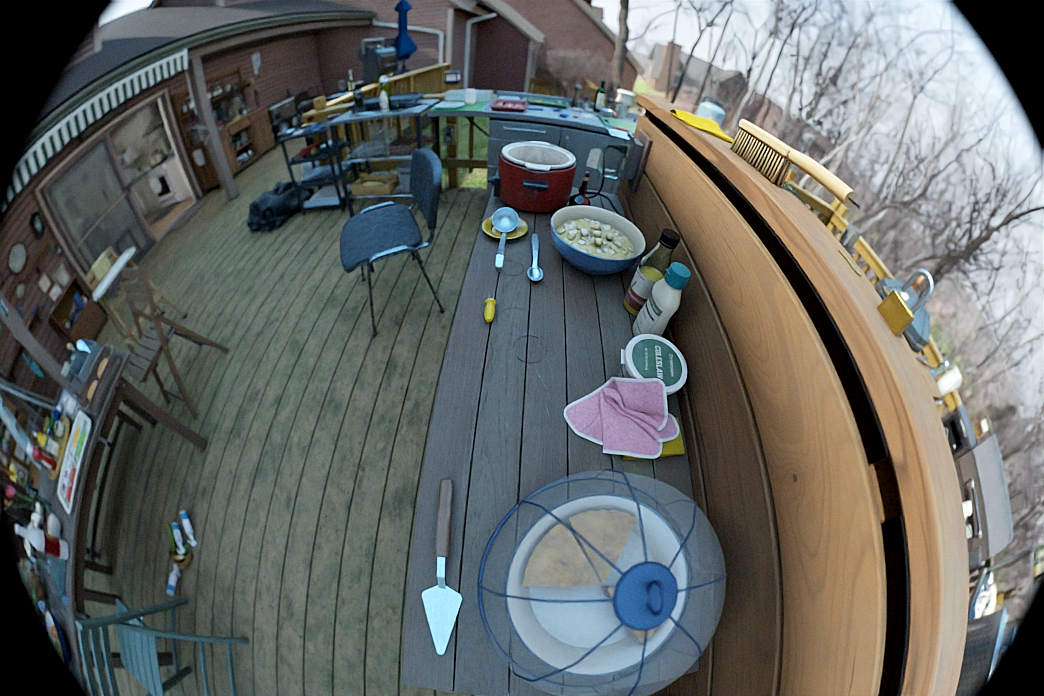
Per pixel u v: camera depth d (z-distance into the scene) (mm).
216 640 477
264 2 1349
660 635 305
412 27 3789
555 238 670
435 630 313
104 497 574
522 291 679
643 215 793
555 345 606
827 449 223
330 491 1128
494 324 618
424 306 1754
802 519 234
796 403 280
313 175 2114
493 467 464
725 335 442
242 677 496
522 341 603
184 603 556
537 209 844
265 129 3162
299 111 4258
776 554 258
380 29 3708
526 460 476
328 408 1336
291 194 2118
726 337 439
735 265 410
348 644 780
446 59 4594
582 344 616
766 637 213
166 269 1766
